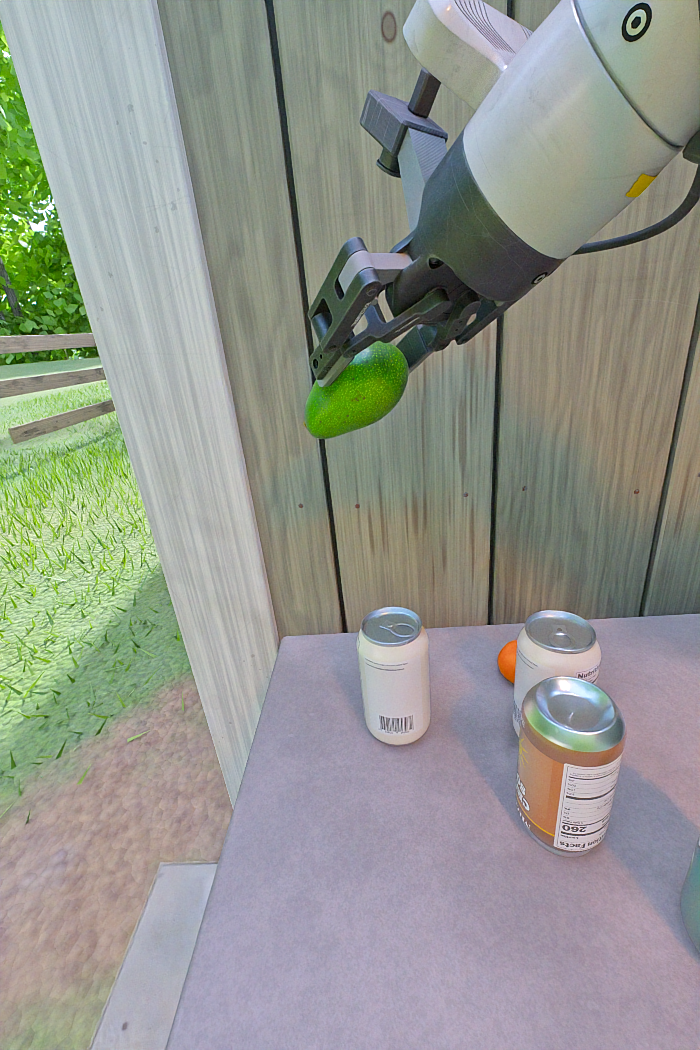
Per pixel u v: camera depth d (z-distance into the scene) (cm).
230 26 39.4
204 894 81.7
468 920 30.6
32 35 38.4
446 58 19.0
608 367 49.6
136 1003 68.9
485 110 18.6
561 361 49.5
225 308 48.3
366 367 31.0
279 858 35.2
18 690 137.3
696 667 49.4
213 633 62.9
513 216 19.2
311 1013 27.1
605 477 54.5
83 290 46.1
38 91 39.9
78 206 43.3
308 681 52.7
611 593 60.9
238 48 39.9
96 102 40.1
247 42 39.8
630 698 46.4
